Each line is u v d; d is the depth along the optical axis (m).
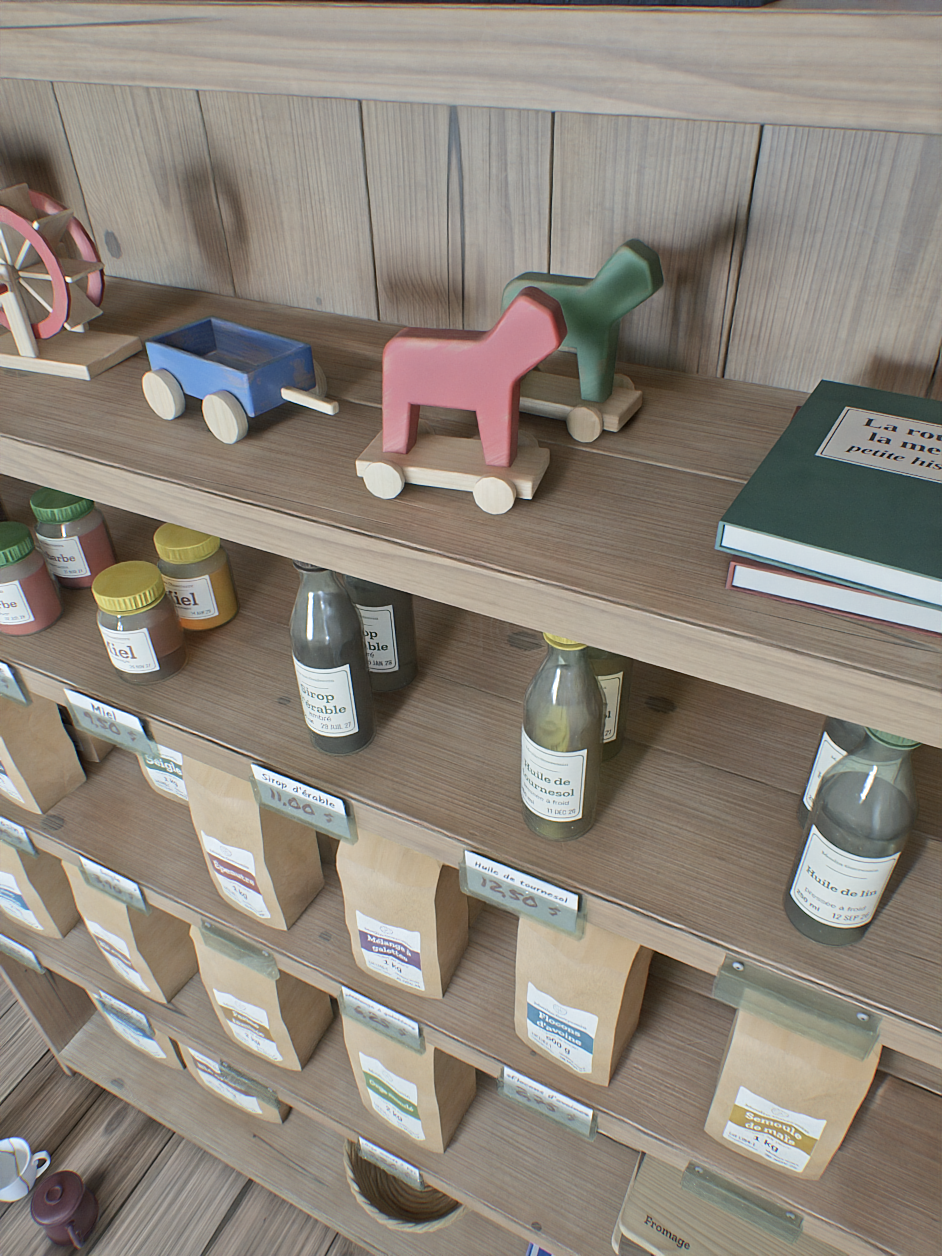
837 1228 0.748
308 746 0.755
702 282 0.669
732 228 0.638
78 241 0.707
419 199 0.734
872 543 0.448
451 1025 0.892
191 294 0.886
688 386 0.690
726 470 0.584
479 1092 1.229
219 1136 1.643
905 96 0.295
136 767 1.175
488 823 0.687
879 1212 0.756
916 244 0.592
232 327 0.671
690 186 0.635
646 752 0.742
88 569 0.925
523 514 0.546
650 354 0.719
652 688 0.804
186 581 0.837
